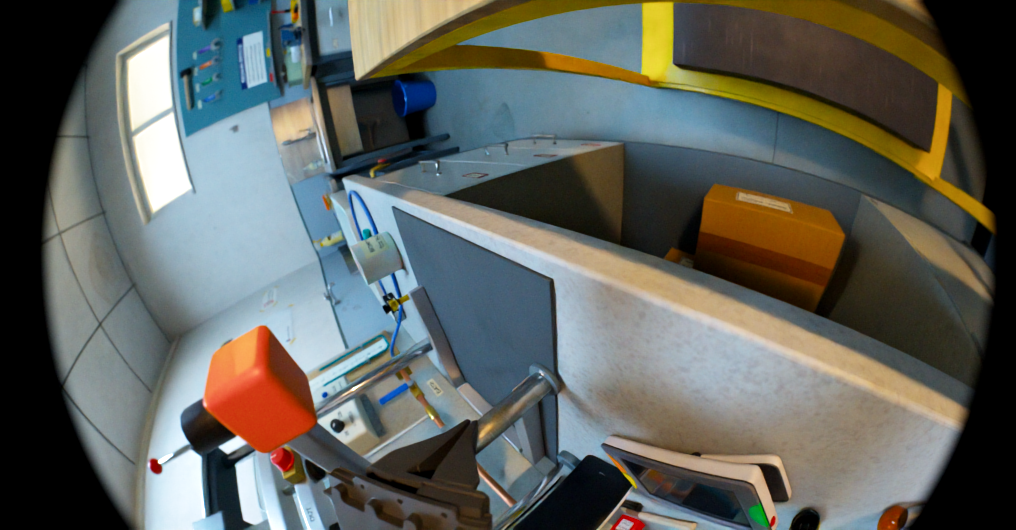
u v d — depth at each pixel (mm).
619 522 263
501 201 521
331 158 1264
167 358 751
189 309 1034
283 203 1502
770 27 276
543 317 186
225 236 1214
